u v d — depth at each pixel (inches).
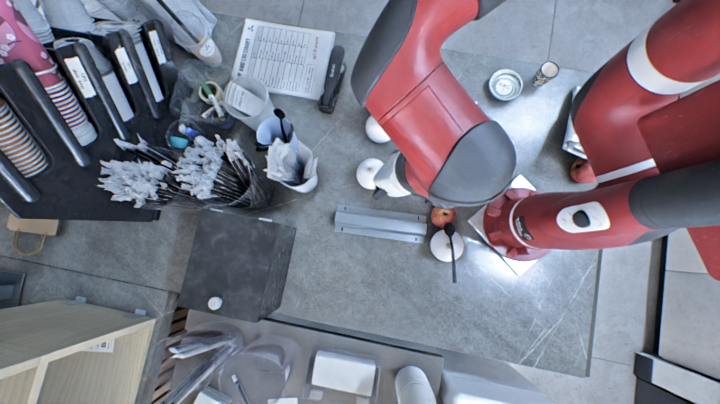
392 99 10.46
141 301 33.39
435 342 31.82
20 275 33.91
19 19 19.82
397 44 9.66
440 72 10.29
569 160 33.53
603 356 64.43
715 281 52.99
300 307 32.72
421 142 10.91
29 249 34.51
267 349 32.71
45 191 22.33
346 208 33.66
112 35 25.18
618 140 19.18
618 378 63.83
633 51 16.51
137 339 32.21
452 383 31.59
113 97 26.88
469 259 32.68
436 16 9.43
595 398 63.55
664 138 16.11
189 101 35.90
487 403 28.91
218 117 35.55
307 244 33.47
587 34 72.81
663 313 60.92
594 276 32.03
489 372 37.06
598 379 63.95
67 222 34.72
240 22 36.86
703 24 13.00
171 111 33.47
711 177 13.14
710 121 13.93
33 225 34.13
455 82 10.66
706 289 54.14
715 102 13.54
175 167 26.04
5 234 34.81
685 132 15.05
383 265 32.92
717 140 13.91
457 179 10.89
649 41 15.48
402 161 15.62
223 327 33.14
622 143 19.04
